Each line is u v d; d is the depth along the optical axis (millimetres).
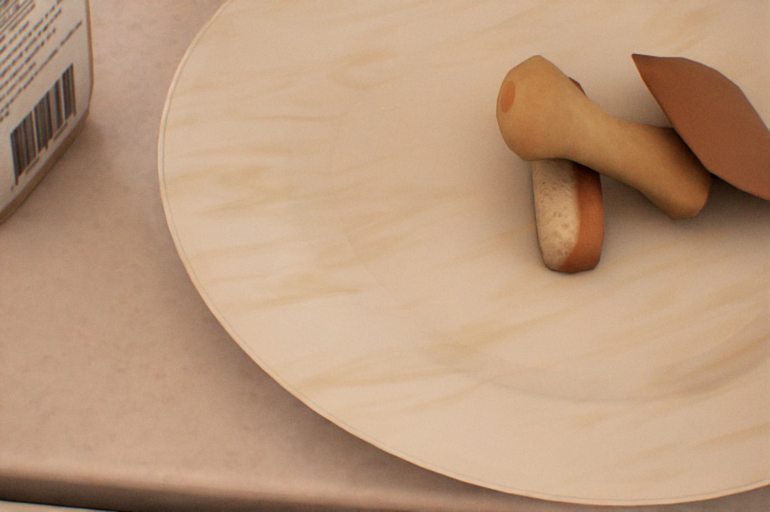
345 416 332
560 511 345
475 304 368
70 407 350
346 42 415
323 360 343
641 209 392
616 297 373
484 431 335
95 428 347
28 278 373
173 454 345
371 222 382
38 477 342
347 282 366
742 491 328
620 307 371
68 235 382
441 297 369
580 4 435
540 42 428
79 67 387
